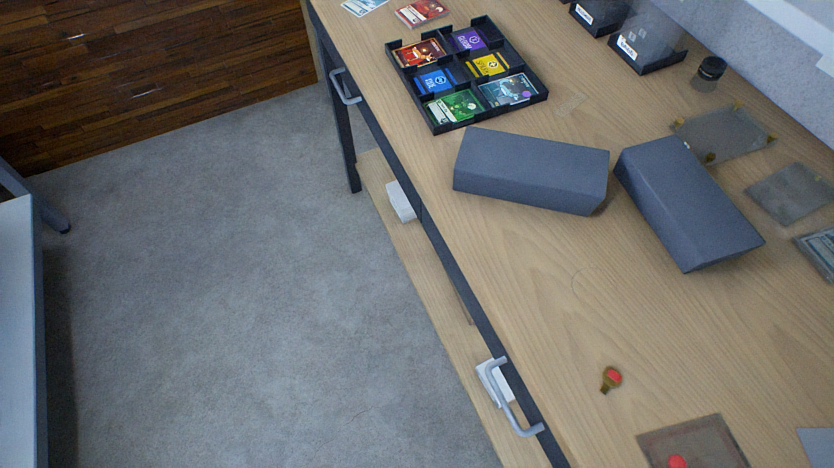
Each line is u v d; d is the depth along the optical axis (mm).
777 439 565
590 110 847
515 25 977
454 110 853
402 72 891
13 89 1634
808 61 768
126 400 1536
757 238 644
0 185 1885
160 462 1436
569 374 615
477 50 938
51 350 1637
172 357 1603
